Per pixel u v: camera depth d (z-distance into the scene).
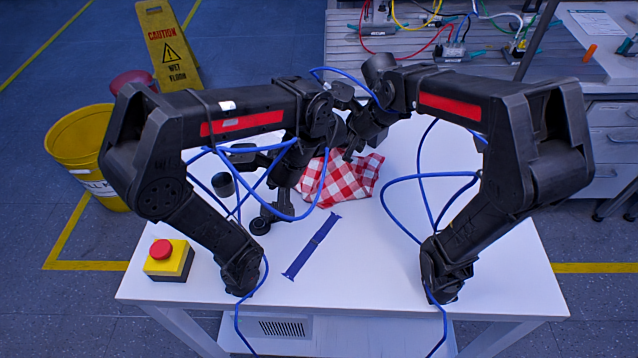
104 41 3.103
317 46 2.891
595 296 1.466
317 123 0.497
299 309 0.644
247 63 2.763
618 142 1.235
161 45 2.301
